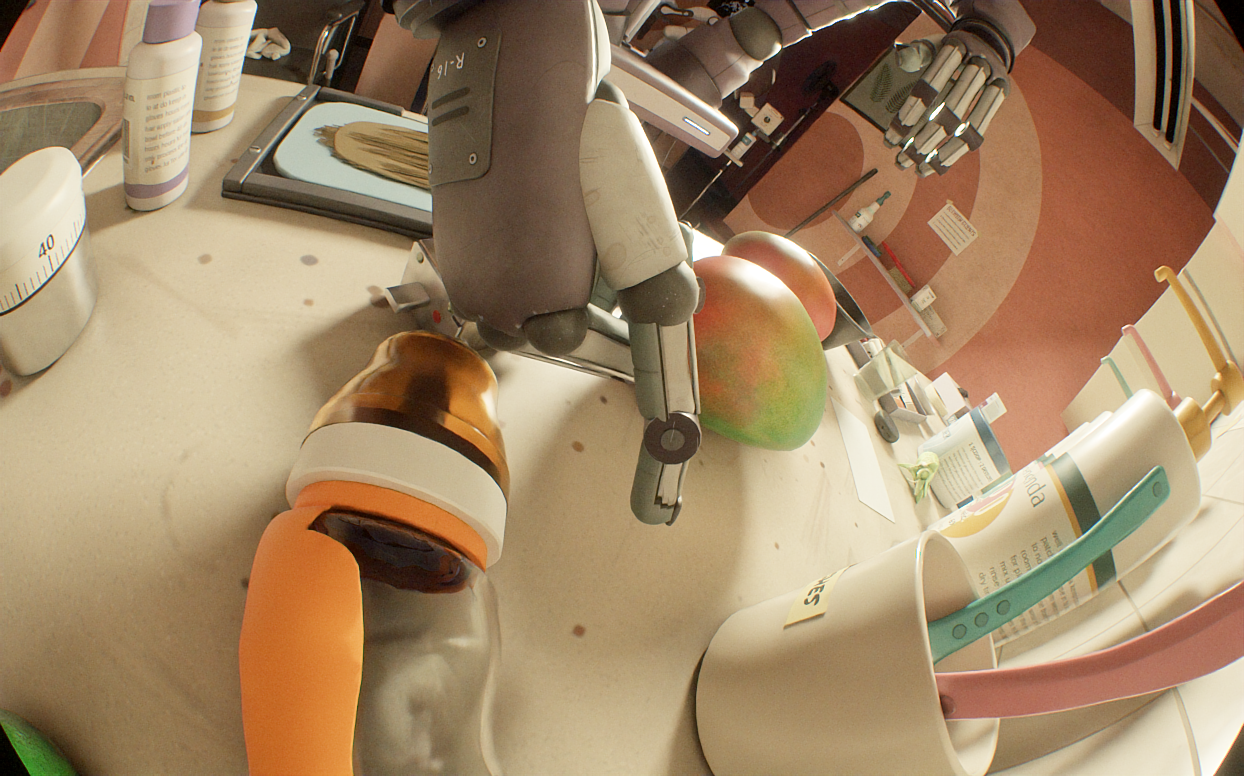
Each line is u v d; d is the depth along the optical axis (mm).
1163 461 78
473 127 88
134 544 60
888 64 1560
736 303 190
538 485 164
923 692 75
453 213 103
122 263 86
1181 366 185
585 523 167
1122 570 91
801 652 116
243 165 138
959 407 1014
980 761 72
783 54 4278
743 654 137
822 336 330
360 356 147
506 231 95
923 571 144
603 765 109
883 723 80
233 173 132
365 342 151
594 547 162
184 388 93
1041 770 58
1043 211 1028
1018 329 1143
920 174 241
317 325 141
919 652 82
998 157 1168
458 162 94
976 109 179
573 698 120
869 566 126
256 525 93
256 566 58
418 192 207
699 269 204
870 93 1666
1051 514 129
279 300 134
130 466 69
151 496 71
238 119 159
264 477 102
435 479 81
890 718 79
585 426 197
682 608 168
